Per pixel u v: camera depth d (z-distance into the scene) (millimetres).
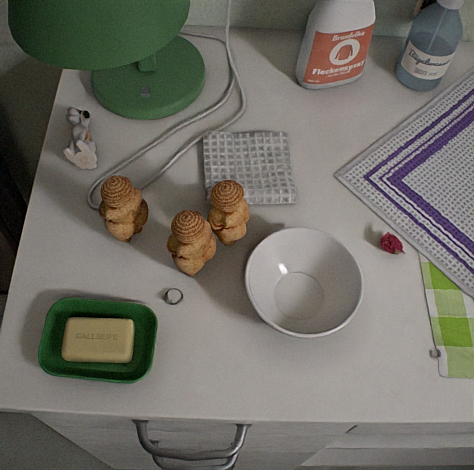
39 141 1137
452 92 814
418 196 715
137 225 630
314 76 778
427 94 813
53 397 573
